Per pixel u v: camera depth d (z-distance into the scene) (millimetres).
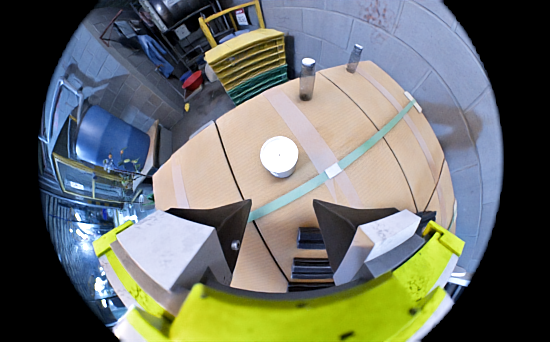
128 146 584
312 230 159
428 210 95
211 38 605
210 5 629
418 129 158
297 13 356
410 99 179
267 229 184
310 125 223
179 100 1359
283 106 249
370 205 156
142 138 770
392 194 148
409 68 131
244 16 692
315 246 136
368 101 215
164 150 1059
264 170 216
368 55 269
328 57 495
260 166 219
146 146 816
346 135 204
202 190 228
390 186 154
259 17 570
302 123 228
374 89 222
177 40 1276
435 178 105
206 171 239
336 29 290
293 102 249
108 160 374
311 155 206
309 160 205
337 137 206
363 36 212
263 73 802
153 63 760
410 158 152
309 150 209
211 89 1380
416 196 124
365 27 166
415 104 170
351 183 177
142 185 865
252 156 228
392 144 174
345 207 58
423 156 138
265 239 179
